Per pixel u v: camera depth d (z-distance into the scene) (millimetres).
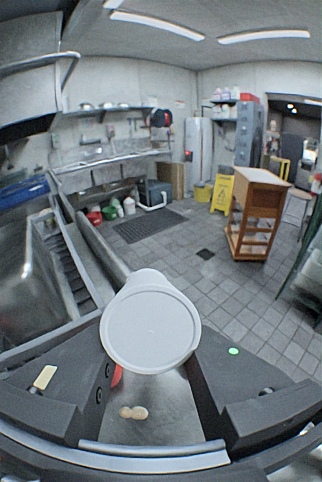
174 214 2686
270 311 1210
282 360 857
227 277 1576
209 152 3153
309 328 998
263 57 1438
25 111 362
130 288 78
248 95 1890
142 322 77
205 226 2375
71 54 305
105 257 402
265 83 1799
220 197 2577
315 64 947
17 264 220
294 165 3995
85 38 1032
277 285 1422
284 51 1040
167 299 79
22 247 259
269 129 5143
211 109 2889
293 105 3785
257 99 2009
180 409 179
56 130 1955
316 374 681
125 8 595
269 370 53
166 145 2932
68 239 385
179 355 76
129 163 2318
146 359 75
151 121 2740
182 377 223
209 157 3216
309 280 1119
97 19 701
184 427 154
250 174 1408
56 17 172
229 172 3295
